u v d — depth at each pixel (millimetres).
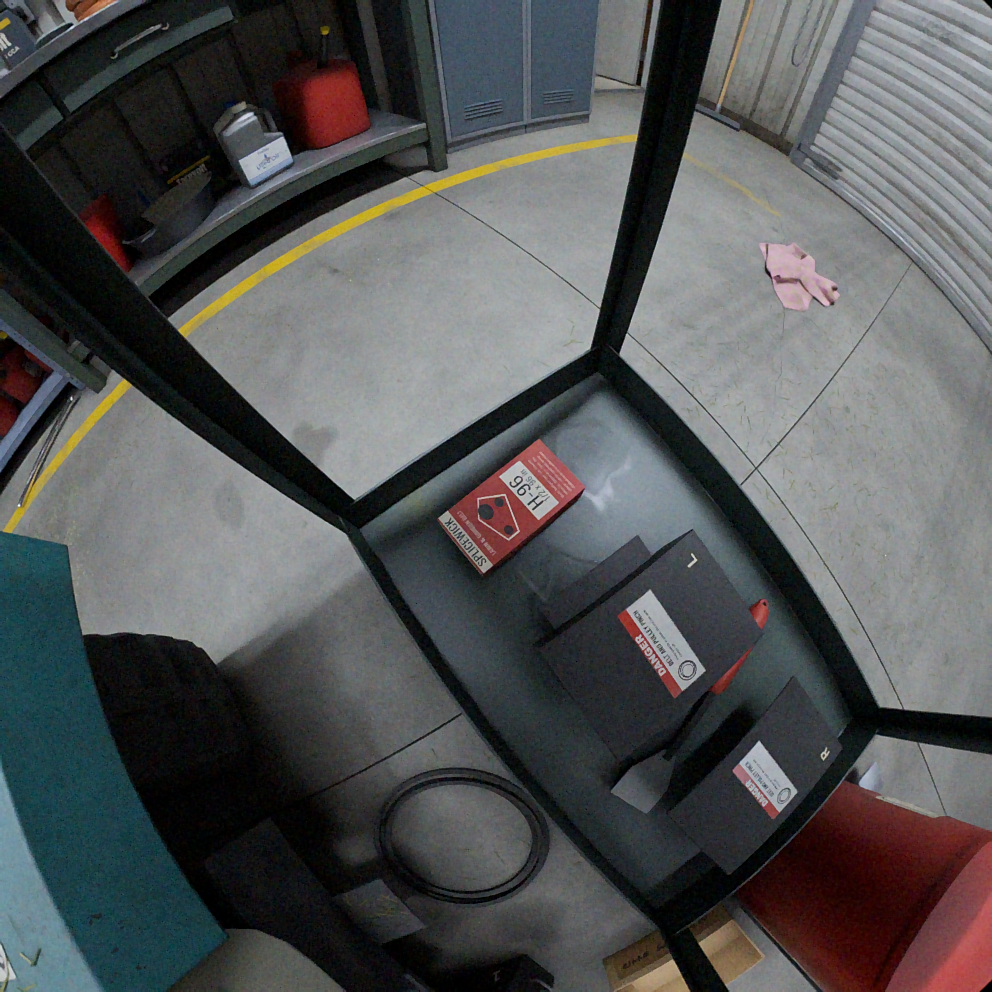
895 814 215
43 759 93
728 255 850
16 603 130
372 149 858
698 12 102
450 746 521
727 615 353
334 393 739
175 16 229
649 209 288
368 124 857
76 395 858
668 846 334
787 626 418
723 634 347
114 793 123
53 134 257
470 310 790
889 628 505
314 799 489
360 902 297
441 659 438
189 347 169
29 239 62
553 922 392
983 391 685
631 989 291
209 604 608
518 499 460
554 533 483
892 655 485
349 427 710
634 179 255
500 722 411
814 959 138
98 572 638
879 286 843
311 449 700
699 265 831
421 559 481
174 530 662
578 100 1073
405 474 464
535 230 886
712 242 870
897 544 560
